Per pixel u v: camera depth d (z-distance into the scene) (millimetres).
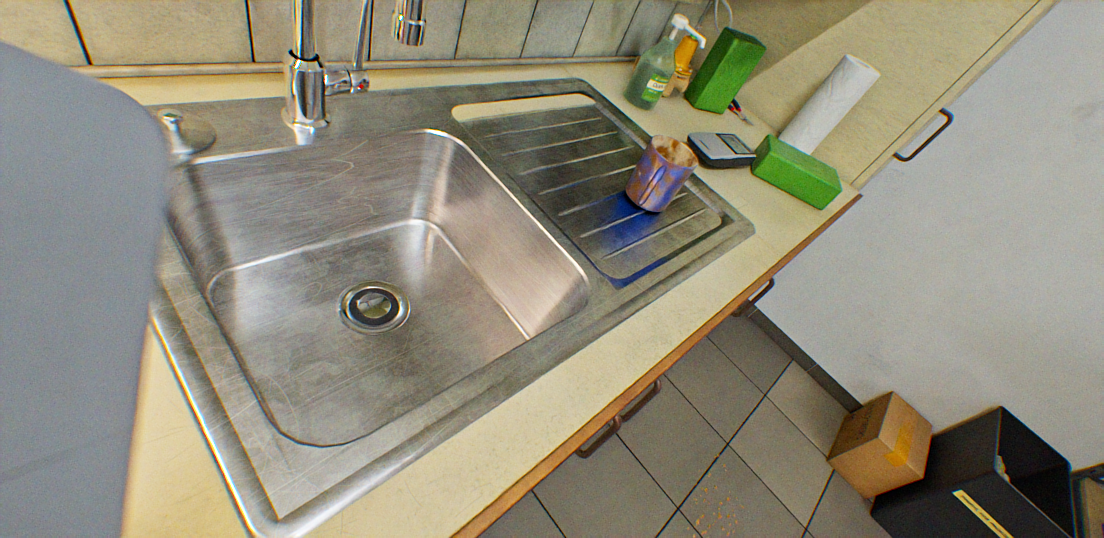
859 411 1821
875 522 1595
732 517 1409
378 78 676
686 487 1419
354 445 340
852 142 1082
